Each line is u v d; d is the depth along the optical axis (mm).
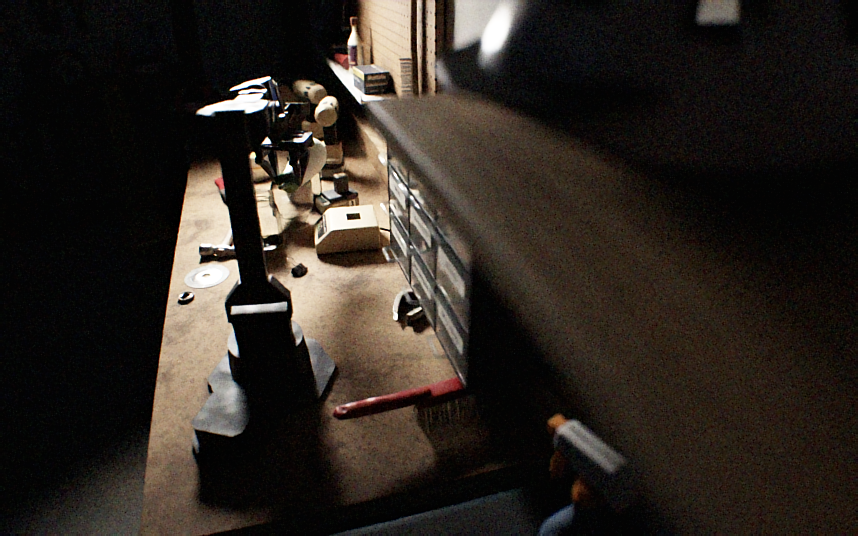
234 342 916
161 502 741
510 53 249
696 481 128
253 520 722
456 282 728
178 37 3669
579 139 236
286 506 742
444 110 400
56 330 2576
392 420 882
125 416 2105
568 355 181
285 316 894
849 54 212
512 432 858
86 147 3737
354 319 1114
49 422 2064
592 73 225
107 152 3797
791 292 196
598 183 284
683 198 269
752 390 153
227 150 764
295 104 1164
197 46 3734
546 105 215
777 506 120
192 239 1408
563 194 271
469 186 279
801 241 231
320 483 777
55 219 3447
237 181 787
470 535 668
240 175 784
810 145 221
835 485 124
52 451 1940
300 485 773
